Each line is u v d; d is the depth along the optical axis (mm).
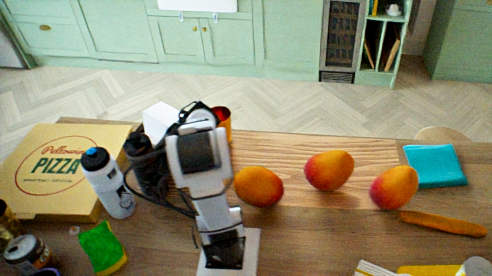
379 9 2612
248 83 2823
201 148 520
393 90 2913
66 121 1108
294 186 1006
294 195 981
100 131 1031
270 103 2658
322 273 813
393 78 2834
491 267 744
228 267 789
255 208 937
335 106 2696
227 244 748
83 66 2784
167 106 989
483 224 950
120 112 2431
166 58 2691
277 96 2729
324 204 967
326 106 2687
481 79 3090
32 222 822
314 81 2910
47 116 2323
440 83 3050
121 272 757
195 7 2397
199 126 553
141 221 865
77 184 875
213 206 570
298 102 2695
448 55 2892
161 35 2568
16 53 2585
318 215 939
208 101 2614
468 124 2660
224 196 558
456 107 2809
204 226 686
